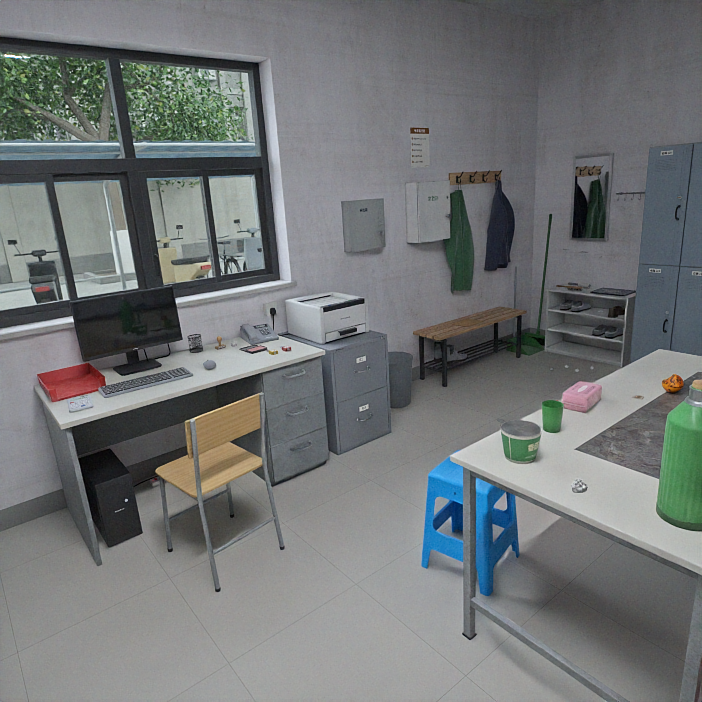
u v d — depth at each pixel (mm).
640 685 1744
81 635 2100
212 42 3041
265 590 2275
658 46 4127
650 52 4179
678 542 1291
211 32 3027
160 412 3215
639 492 1503
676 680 1752
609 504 1457
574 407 2040
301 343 3238
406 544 2509
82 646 2047
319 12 3423
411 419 3859
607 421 1948
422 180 4258
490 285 5058
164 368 2925
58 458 2784
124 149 2990
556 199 5064
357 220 3824
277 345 3230
